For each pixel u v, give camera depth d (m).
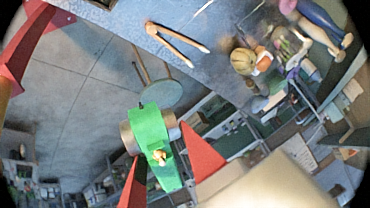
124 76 1.520
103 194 3.698
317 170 1.433
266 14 0.421
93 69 1.278
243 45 0.514
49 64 0.990
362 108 0.521
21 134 1.132
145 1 0.277
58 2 0.187
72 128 1.745
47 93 1.180
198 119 2.244
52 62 0.994
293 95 1.348
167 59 0.440
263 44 0.550
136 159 0.141
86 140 2.089
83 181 3.447
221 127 1.987
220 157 0.073
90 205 3.801
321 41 0.442
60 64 1.054
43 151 1.789
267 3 0.382
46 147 1.759
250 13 0.364
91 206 3.785
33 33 0.443
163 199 2.790
